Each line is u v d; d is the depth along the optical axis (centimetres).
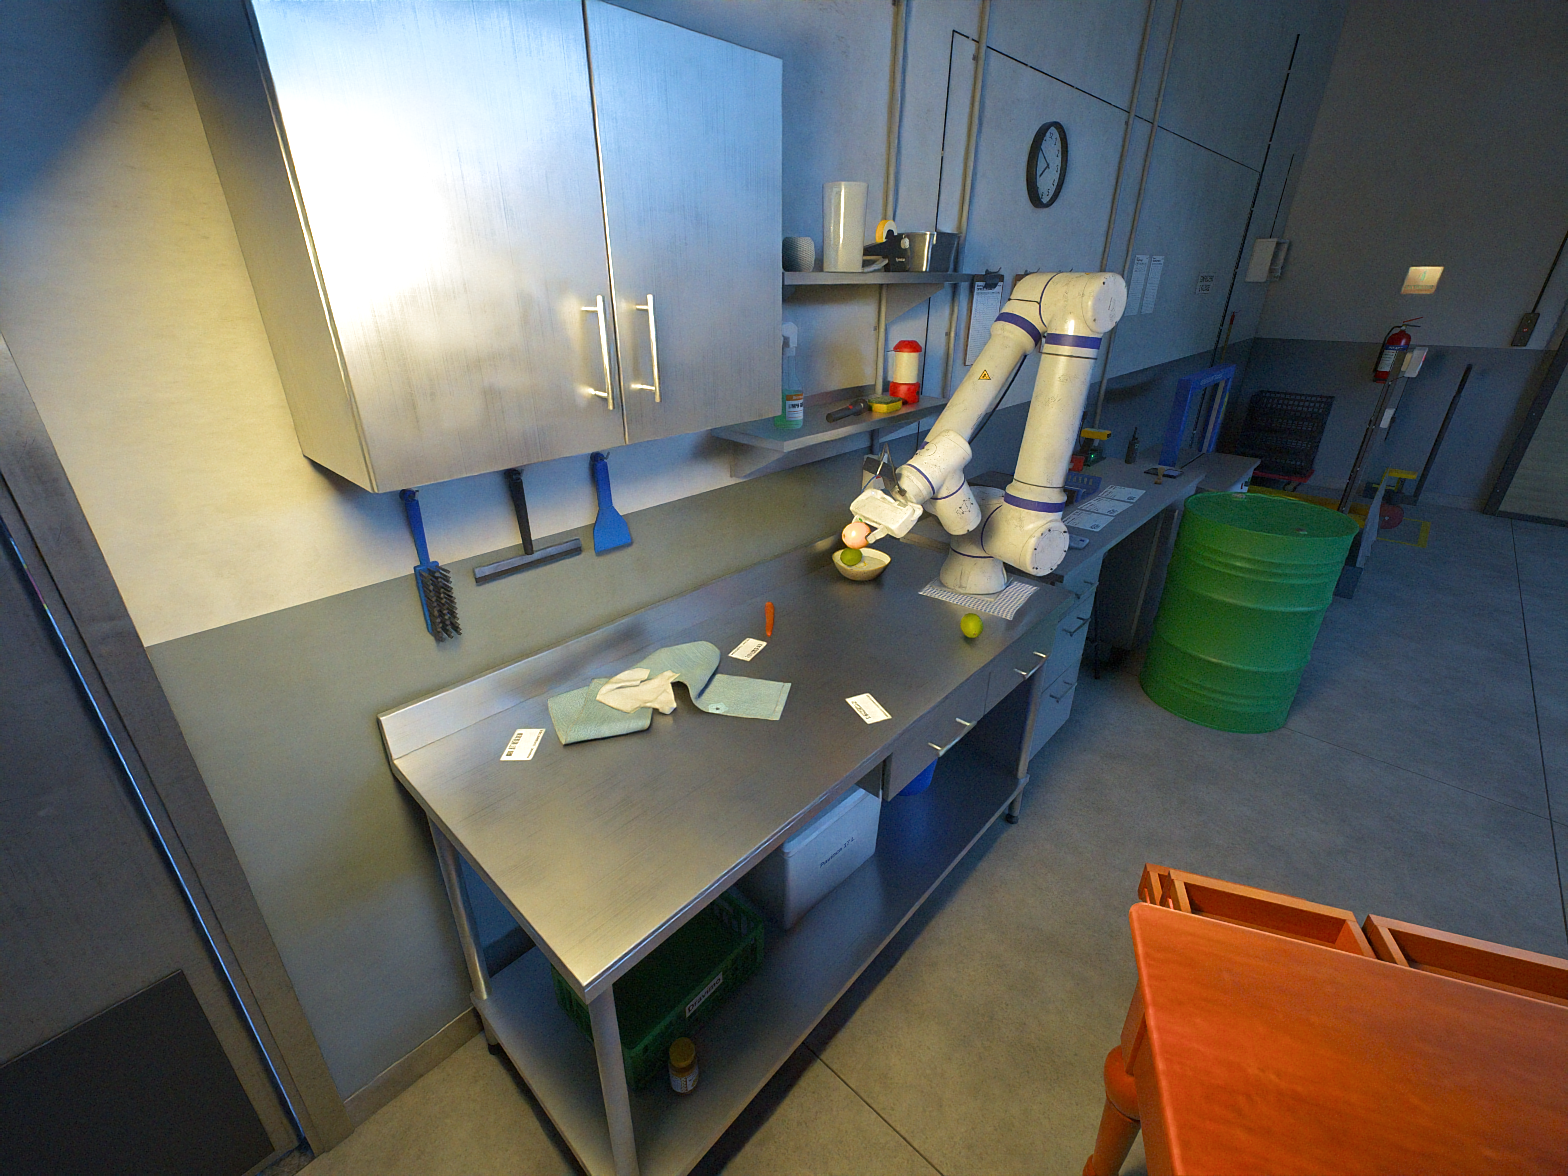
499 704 147.6
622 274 108.6
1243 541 263.0
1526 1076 95.7
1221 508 286.8
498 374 98.7
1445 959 122.5
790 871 169.2
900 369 202.3
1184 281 429.5
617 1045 106.4
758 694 154.5
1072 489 285.7
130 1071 123.0
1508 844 235.0
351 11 76.1
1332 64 544.0
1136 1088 119.1
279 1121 147.0
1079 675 330.6
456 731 142.0
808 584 210.1
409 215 85.3
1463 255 527.3
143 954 119.7
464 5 83.5
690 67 107.4
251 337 103.2
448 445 96.3
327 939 138.5
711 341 125.5
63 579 95.0
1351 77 539.2
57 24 82.6
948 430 160.6
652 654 164.0
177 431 100.1
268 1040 135.4
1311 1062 96.8
